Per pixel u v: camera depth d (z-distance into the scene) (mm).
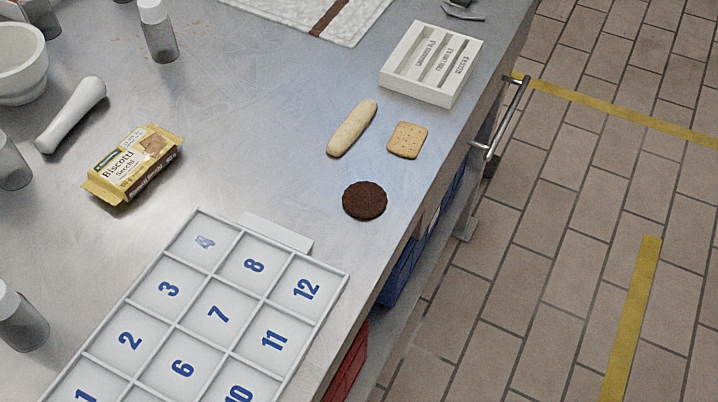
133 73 837
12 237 678
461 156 932
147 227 688
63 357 597
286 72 843
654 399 1437
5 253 666
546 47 2181
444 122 791
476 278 1622
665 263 1657
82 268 656
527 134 1930
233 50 868
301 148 761
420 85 795
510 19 918
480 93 823
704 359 1497
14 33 803
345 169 742
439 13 924
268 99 811
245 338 607
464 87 830
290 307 628
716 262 1661
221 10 921
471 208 1621
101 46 869
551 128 1947
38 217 694
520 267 1643
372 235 686
